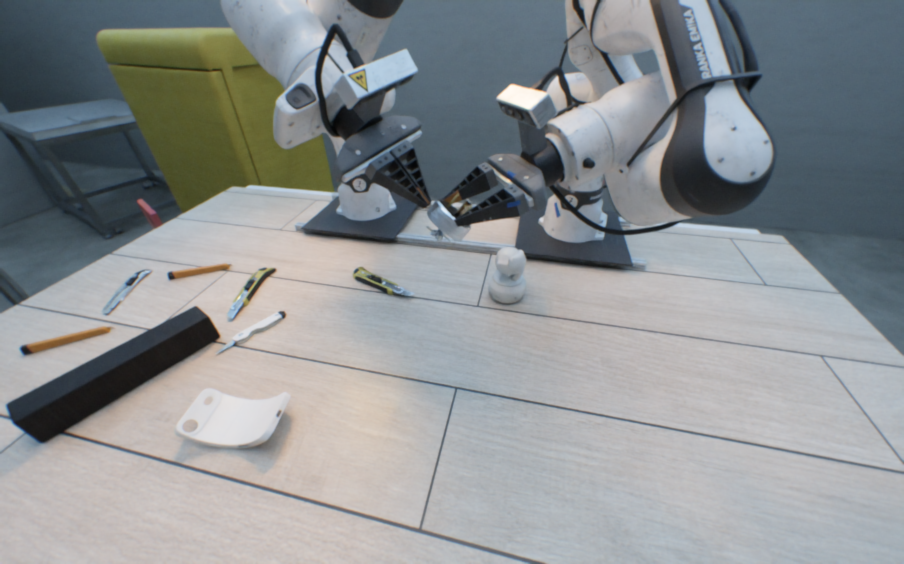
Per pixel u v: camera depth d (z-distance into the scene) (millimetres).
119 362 596
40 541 446
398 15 2464
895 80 2054
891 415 565
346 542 440
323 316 770
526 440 541
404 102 2805
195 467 516
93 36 3119
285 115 356
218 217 1157
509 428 557
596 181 865
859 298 2019
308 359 675
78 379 570
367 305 797
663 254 945
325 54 344
